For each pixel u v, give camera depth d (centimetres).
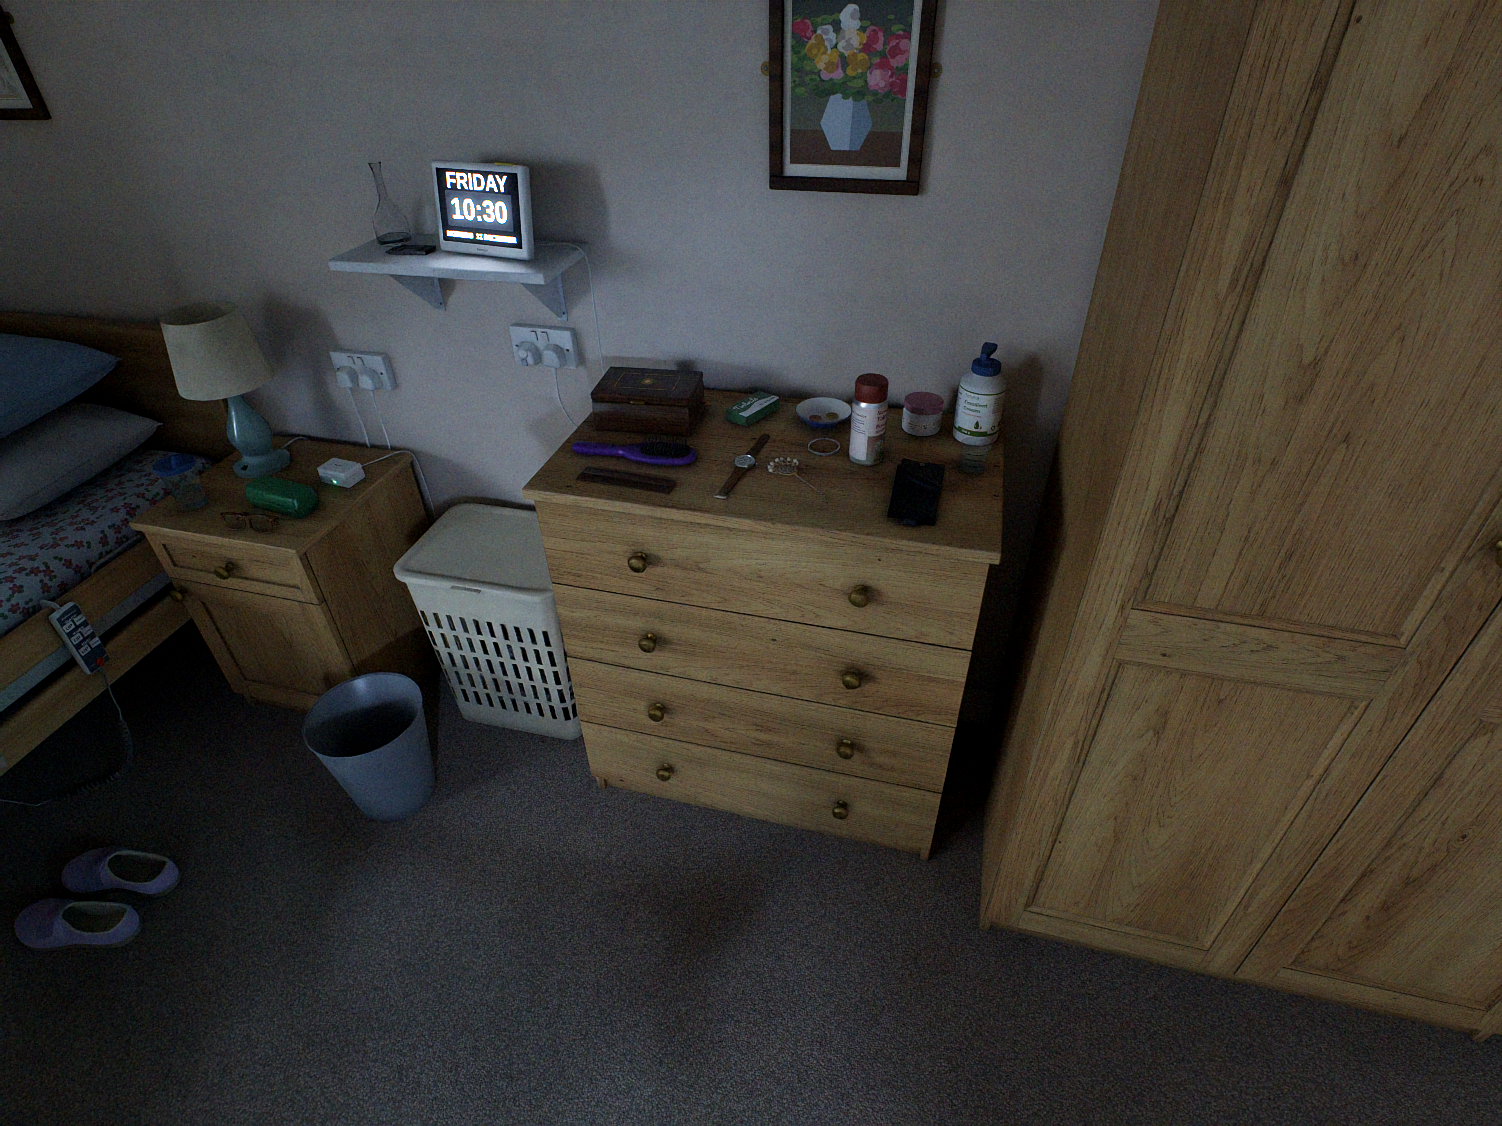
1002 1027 147.4
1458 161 70.9
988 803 178.5
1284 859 125.9
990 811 172.9
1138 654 110.5
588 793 191.1
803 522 128.4
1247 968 144.3
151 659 231.1
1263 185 75.3
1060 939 159.3
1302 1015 147.4
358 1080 142.2
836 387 162.9
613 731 174.1
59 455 184.6
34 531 180.3
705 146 142.3
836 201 142.0
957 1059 143.2
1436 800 112.5
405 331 182.7
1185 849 131.6
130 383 206.8
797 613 140.0
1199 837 129.1
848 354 158.1
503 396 186.2
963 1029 147.3
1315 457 89.5
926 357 154.3
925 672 140.2
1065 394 151.3
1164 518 97.9
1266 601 101.5
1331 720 109.3
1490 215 72.5
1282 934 136.4
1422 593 95.3
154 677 225.2
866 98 130.6
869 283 148.9
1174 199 88.7
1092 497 111.6
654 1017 150.2
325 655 188.3
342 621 185.0
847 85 130.3
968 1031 147.0
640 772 180.4
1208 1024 146.7
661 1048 145.8
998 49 122.6
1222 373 86.5
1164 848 132.7
